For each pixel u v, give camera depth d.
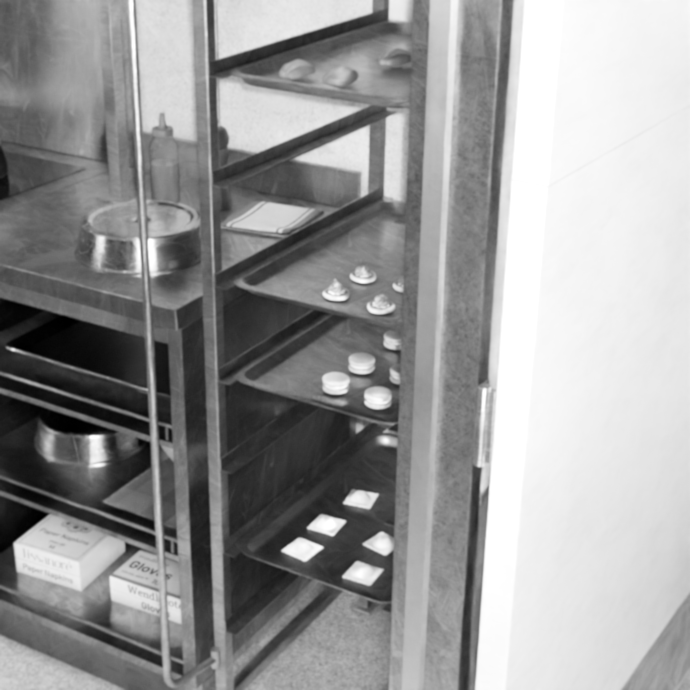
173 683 2.276
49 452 2.697
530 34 1.385
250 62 2.001
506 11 1.401
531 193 1.451
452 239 1.521
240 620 2.368
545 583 1.767
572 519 1.799
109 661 2.632
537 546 1.702
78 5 2.759
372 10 2.350
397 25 2.312
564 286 1.556
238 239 2.433
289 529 2.370
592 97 1.485
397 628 1.790
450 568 1.703
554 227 1.483
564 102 1.420
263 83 1.906
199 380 2.229
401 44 2.226
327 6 2.480
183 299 2.159
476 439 1.599
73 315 2.266
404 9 2.399
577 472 1.767
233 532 2.450
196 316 2.176
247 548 2.277
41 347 2.628
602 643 2.084
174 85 2.738
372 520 2.402
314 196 2.636
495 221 1.510
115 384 2.485
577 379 1.676
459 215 1.504
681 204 1.870
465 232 1.508
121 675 2.629
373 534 2.359
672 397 2.080
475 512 1.676
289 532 2.361
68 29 2.797
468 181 1.482
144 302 1.962
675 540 2.327
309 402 2.060
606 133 1.550
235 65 1.967
